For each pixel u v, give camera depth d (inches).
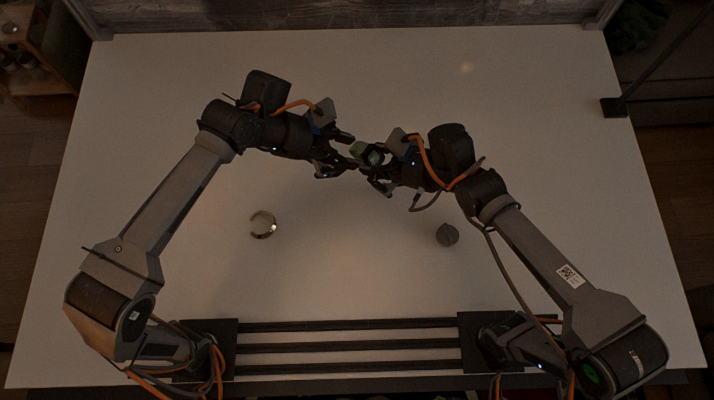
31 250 74.29
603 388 18.51
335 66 46.26
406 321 35.49
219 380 28.46
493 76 45.77
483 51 47.03
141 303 19.51
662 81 67.62
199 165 21.27
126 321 19.03
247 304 36.79
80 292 19.04
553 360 23.54
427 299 36.95
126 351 20.99
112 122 43.60
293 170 41.58
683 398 61.21
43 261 38.19
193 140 42.82
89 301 18.93
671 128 83.54
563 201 40.38
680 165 80.52
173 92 44.98
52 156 81.17
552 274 20.40
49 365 34.95
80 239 38.96
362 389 34.40
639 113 75.58
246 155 42.19
